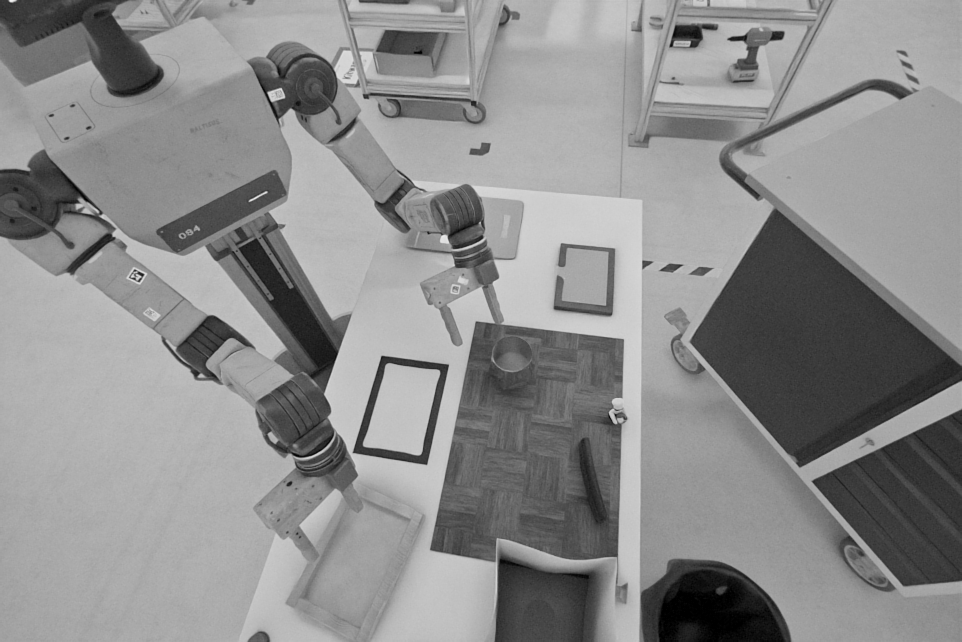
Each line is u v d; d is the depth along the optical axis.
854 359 1.165
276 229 1.218
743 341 1.486
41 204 0.712
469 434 0.927
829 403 1.291
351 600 0.795
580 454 0.876
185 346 0.825
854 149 1.183
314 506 0.676
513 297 1.081
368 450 0.924
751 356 1.483
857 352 1.149
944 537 1.155
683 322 1.849
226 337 0.836
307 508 0.667
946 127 1.204
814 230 1.072
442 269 1.129
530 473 0.885
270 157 0.856
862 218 1.076
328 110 0.889
